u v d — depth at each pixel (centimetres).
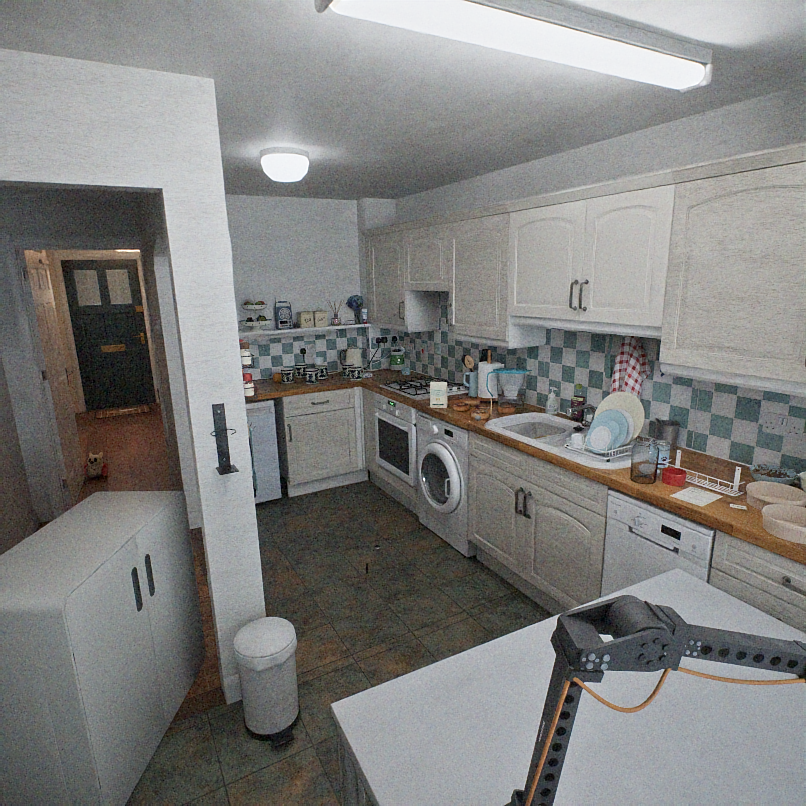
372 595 298.2
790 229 177.1
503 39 128.6
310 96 195.2
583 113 224.4
